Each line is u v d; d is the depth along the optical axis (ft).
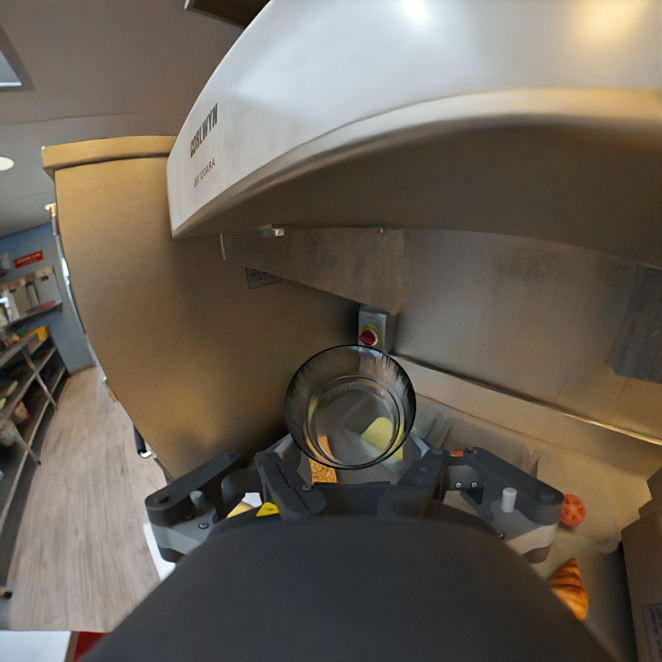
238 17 0.355
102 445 3.595
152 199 0.645
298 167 0.165
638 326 0.504
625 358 0.582
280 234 0.713
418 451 0.328
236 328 1.112
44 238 4.325
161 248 0.737
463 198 0.246
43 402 3.634
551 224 0.307
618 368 0.631
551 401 1.044
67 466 2.645
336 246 1.005
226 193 0.261
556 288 0.895
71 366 6.270
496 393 1.285
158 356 0.824
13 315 3.943
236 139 0.206
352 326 1.923
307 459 1.267
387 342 1.743
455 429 1.372
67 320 5.933
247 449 1.335
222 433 1.163
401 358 1.804
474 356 1.399
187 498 0.175
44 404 3.572
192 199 0.365
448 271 1.355
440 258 1.363
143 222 0.648
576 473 0.747
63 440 3.262
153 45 0.928
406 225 1.040
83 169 0.392
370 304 1.355
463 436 1.301
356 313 1.922
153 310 0.772
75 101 1.033
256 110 0.167
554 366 0.999
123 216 0.580
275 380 1.403
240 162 0.214
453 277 1.344
